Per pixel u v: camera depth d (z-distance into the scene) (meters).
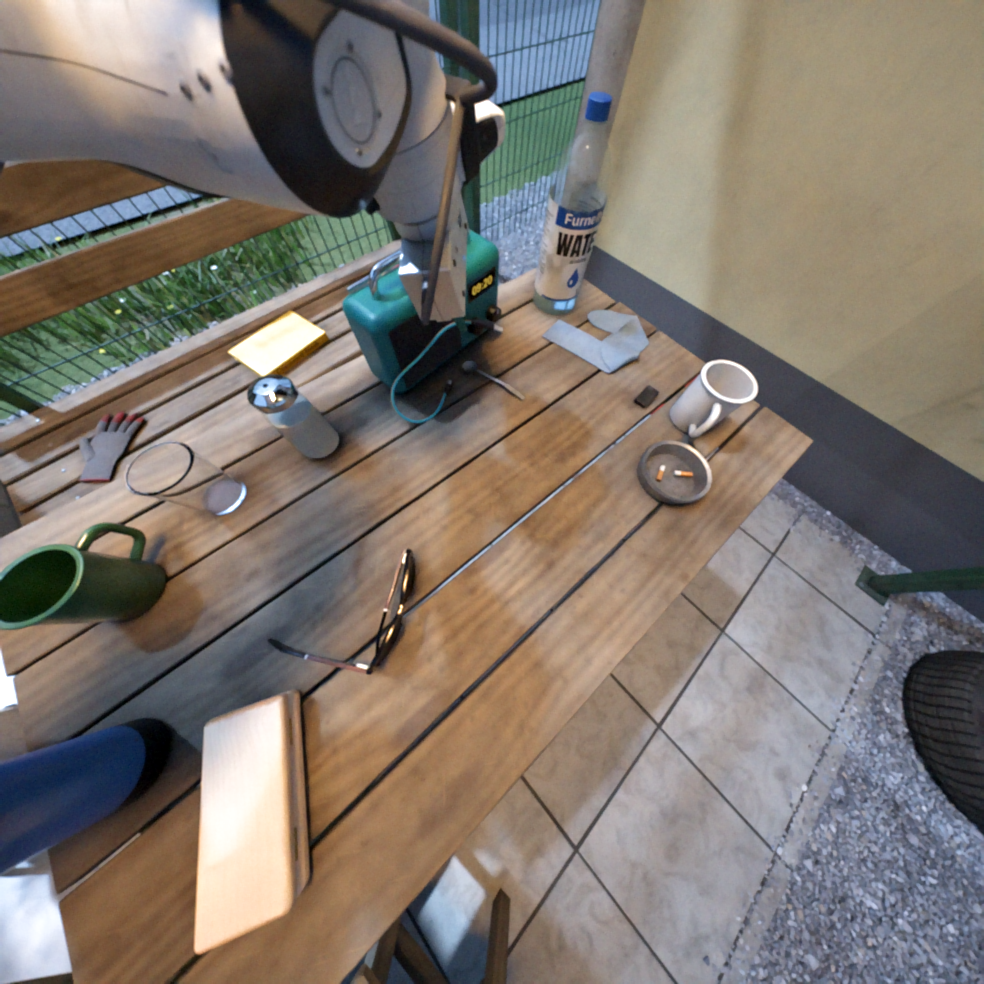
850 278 0.852
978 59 0.575
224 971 0.267
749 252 0.970
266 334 0.935
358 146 0.160
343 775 0.323
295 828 0.289
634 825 0.862
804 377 1.064
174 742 0.328
